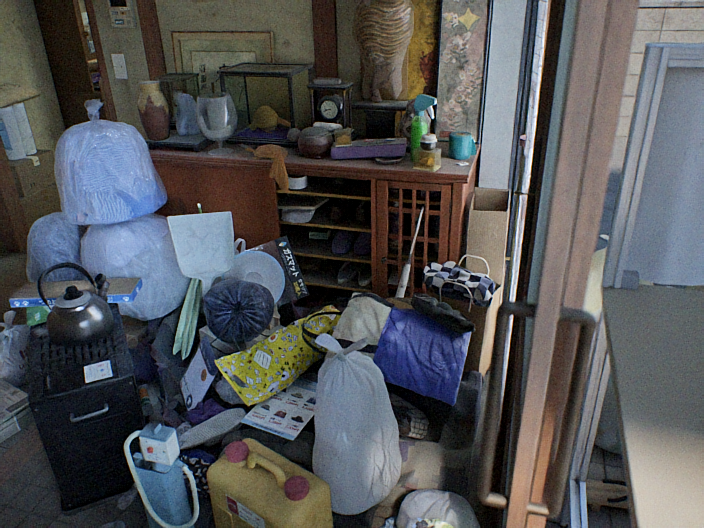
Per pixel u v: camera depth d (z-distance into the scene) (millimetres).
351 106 2530
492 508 1916
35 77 4247
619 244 1409
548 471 1007
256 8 2636
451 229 2325
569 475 1747
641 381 1130
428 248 2540
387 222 2401
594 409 1609
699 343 1236
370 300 2078
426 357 1957
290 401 2073
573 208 740
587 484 1938
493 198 2460
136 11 2811
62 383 1813
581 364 856
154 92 2468
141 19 2809
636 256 1469
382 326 2003
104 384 1812
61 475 1880
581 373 862
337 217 2553
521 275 1897
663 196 1378
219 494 1659
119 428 1903
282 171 2375
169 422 2146
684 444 981
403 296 2505
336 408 1621
